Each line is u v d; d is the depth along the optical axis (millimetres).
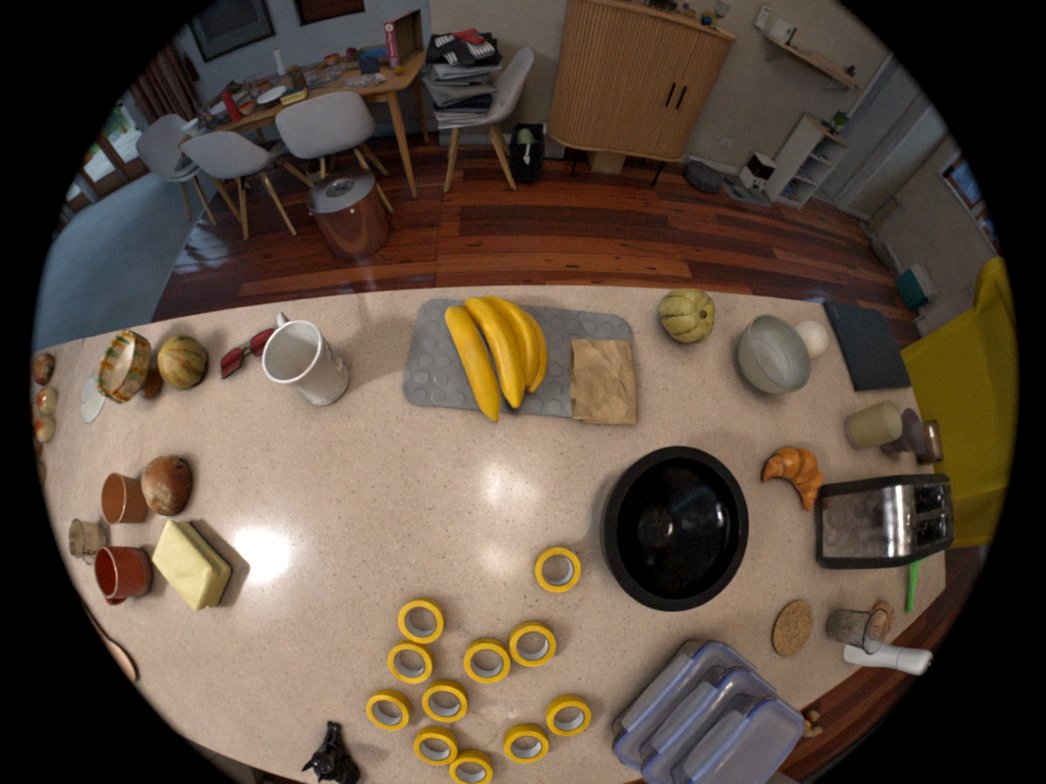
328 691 307
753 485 465
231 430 428
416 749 276
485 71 1256
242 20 1210
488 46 1171
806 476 428
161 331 477
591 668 355
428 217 1800
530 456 460
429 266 1663
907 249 2122
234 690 275
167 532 309
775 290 1848
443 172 1973
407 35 1235
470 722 314
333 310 520
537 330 490
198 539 343
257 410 445
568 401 489
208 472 399
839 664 339
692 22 1007
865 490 352
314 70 1300
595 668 356
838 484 416
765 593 399
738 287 1810
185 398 436
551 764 292
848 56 1072
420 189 1895
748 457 482
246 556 363
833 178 2430
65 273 1512
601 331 537
